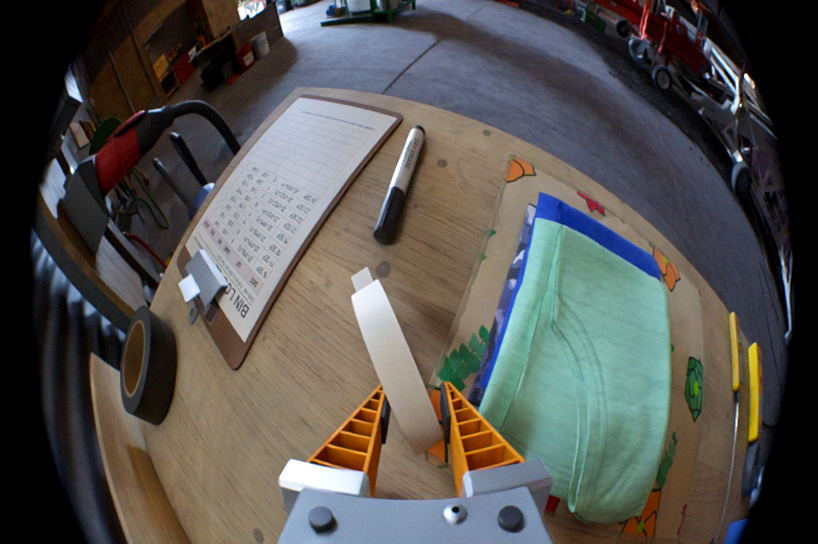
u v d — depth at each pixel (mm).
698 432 119
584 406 147
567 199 246
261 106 2244
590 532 124
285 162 300
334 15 3219
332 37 2892
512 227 236
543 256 197
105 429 91
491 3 3417
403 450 172
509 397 168
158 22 1933
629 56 3043
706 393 132
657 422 122
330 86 2140
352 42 2652
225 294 230
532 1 3895
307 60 2602
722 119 1286
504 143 285
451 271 224
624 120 1811
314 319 216
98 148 502
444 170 271
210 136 2264
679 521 87
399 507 52
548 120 1718
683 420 133
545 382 163
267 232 255
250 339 209
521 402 162
